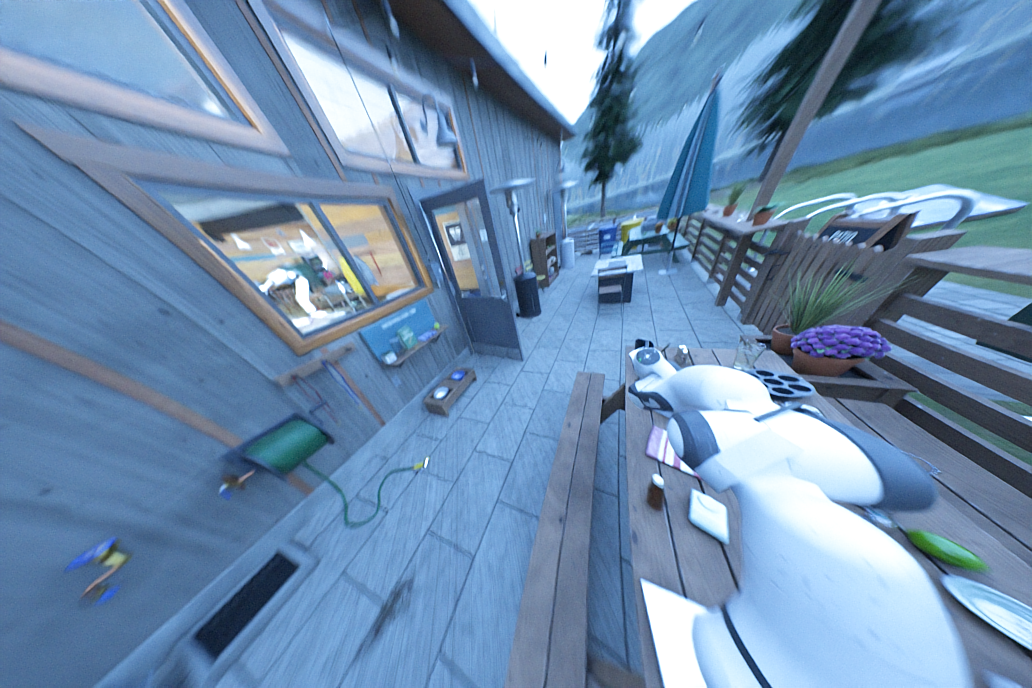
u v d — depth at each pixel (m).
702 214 4.048
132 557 1.400
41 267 1.199
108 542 1.300
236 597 1.621
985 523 1.064
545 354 3.221
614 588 1.264
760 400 0.421
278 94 1.720
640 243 6.461
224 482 1.501
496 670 1.163
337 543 1.728
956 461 1.214
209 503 1.528
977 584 0.719
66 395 1.235
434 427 2.435
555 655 0.872
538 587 0.988
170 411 1.387
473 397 2.725
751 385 0.427
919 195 4.614
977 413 1.358
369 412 2.211
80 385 1.249
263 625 1.497
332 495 2.015
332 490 2.010
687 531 0.810
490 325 3.138
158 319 1.350
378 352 2.198
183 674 1.490
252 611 1.576
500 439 2.128
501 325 3.024
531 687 0.844
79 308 1.239
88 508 1.299
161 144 1.386
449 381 2.773
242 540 1.656
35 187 1.203
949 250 1.513
